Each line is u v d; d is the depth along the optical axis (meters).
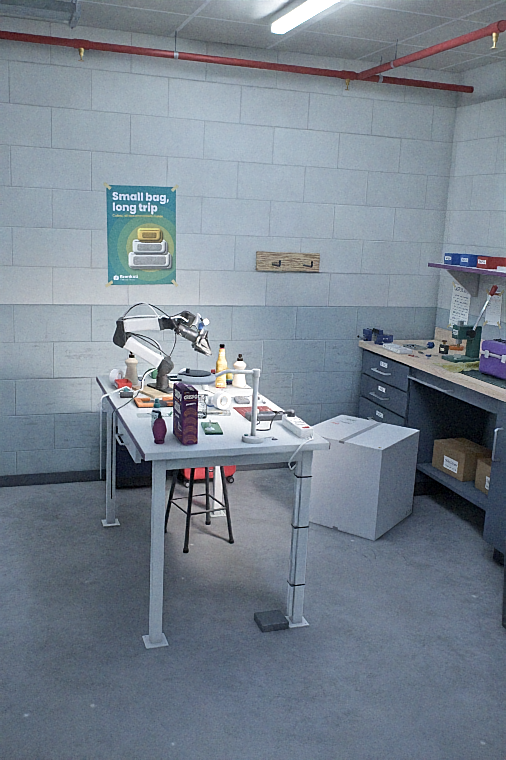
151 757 2.376
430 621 3.272
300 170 4.793
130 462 4.568
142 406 3.400
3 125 4.185
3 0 3.075
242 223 4.744
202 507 4.432
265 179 4.732
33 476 4.646
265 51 4.564
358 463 4.062
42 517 4.181
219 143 4.592
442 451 4.571
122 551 3.809
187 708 2.620
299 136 4.744
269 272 4.871
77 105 4.286
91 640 3.007
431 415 4.670
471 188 4.914
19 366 4.488
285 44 4.434
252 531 4.125
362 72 4.533
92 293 4.535
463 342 5.001
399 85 4.888
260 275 4.855
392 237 5.102
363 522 4.098
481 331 4.501
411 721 2.607
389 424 4.488
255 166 4.694
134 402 3.486
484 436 4.846
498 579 3.695
